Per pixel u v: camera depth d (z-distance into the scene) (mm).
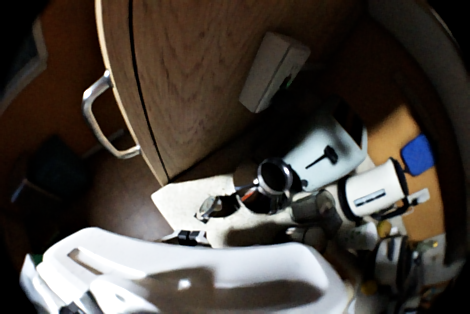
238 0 71
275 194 250
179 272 60
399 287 144
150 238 894
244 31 109
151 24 54
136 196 996
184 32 76
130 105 96
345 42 284
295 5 99
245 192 269
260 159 307
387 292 178
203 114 191
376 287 212
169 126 158
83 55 378
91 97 77
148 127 134
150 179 1098
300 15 120
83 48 344
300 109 554
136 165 1105
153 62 81
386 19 102
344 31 233
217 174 324
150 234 908
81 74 457
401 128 281
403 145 296
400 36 110
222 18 82
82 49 342
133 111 104
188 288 51
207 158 335
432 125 162
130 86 83
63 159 522
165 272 58
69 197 672
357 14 169
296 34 157
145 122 125
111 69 60
